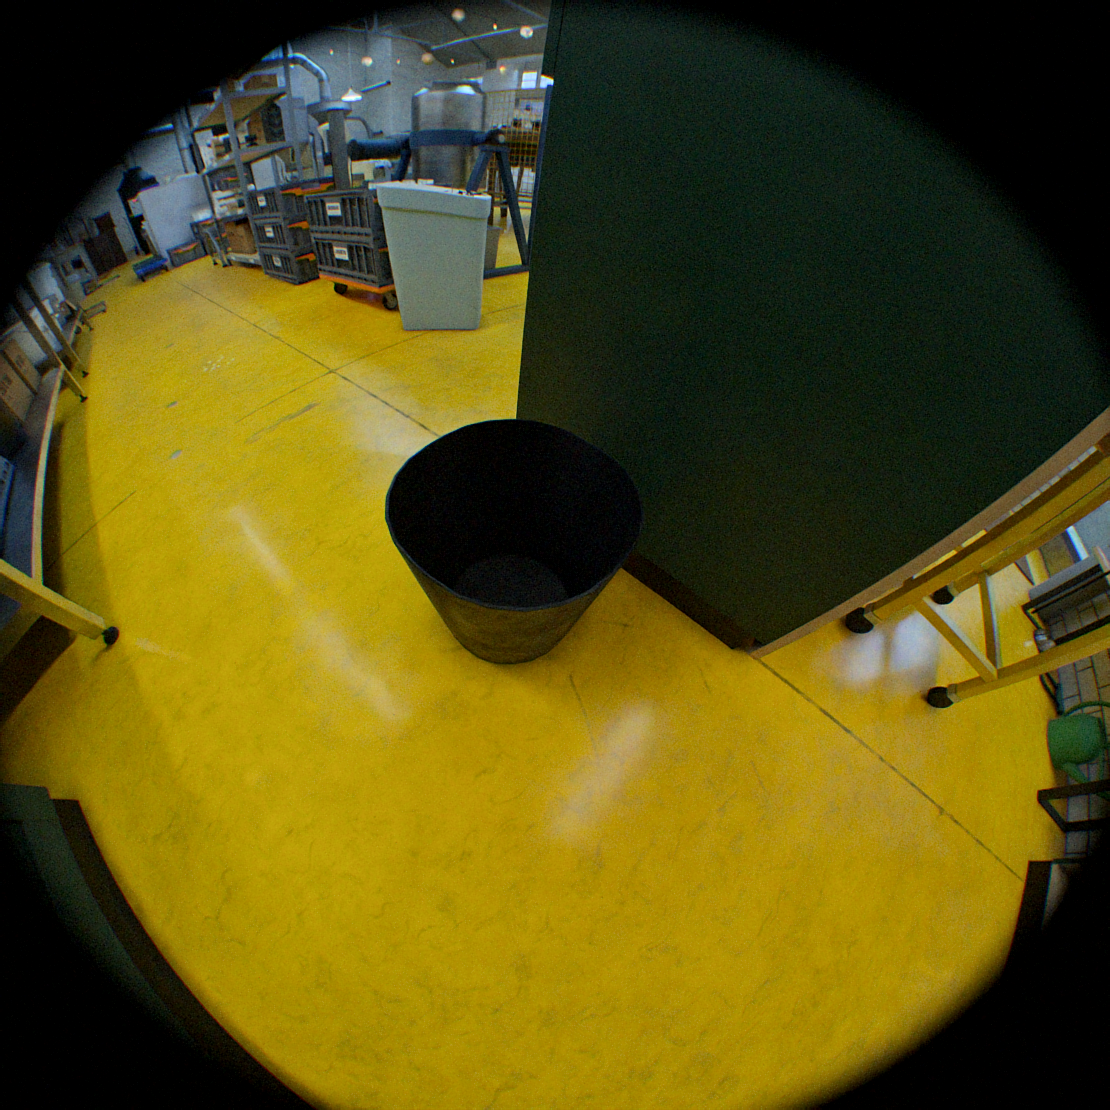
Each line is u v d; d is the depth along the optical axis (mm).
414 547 437
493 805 464
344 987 279
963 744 574
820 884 418
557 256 329
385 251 991
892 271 159
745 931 379
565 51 132
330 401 876
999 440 172
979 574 653
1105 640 235
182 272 2001
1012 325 116
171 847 318
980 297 123
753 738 557
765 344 275
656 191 221
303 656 530
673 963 352
